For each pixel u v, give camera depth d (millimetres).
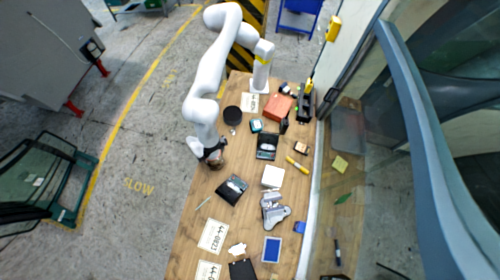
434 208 207
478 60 1710
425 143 251
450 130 1318
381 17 435
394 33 407
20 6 1268
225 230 803
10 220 1033
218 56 472
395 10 405
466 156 1594
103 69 2323
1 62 1225
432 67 1936
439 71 1954
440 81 964
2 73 1237
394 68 363
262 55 855
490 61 1640
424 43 801
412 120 291
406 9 688
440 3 654
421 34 758
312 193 871
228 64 2059
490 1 657
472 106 1063
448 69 1904
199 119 482
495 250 185
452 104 1092
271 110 1002
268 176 847
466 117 1152
